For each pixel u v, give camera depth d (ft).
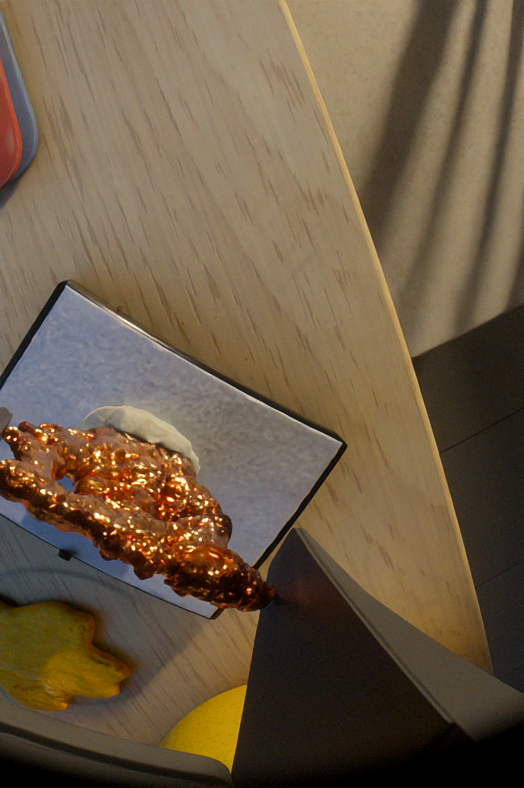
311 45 1.559
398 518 0.467
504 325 2.912
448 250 1.473
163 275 0.504
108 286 0.497
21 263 0.494
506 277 1.470
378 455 0.482
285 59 0.556
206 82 0.544
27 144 0.504
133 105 0.534
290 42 0.560
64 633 0.395
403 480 0.477
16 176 0.499
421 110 1.549
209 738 0.293
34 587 0.420
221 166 0.529
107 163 0.521
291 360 0.497
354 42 1.572
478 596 2.511
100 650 0.402
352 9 1.593
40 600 0.417
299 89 0.551
